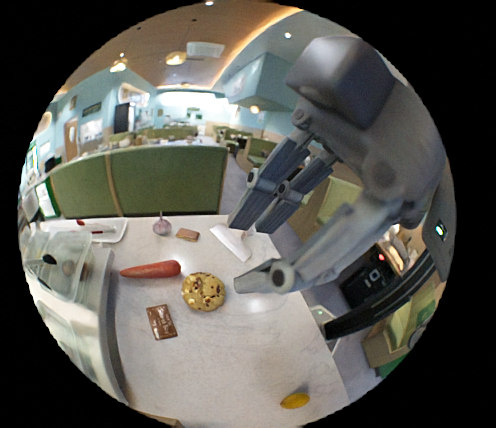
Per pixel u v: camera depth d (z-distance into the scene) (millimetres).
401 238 900
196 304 220
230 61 2300
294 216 1847
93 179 919
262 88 2179
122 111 2305
